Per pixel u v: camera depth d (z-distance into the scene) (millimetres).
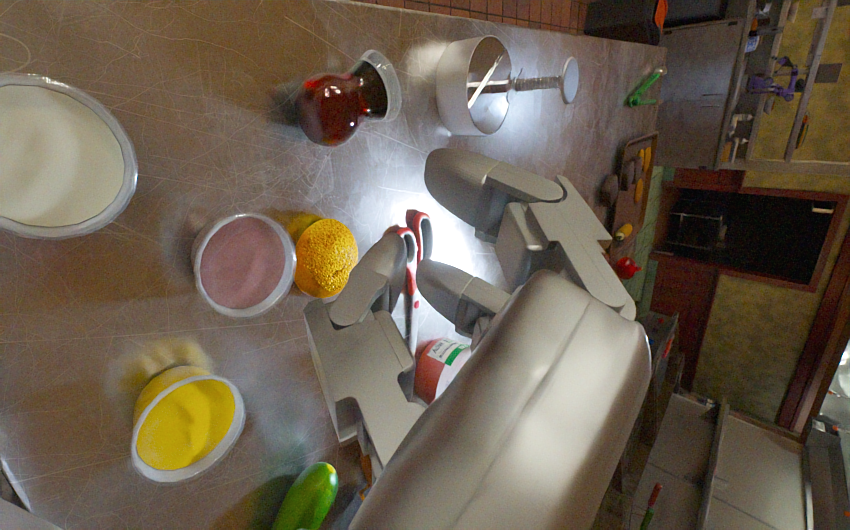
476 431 73
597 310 88
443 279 181
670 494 2893
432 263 189
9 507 66
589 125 903
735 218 9467
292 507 390
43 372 246
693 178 6159
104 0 233
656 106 1376
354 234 421
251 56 304
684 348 7024
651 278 7043
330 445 458
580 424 72
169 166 276
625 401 76
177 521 334
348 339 114
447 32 470
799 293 5682
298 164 353
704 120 3849
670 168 6317
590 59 828
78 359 259
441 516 68
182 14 264
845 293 5295
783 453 3133
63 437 261
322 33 345
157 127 266
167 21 259
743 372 6494
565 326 85
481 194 139
